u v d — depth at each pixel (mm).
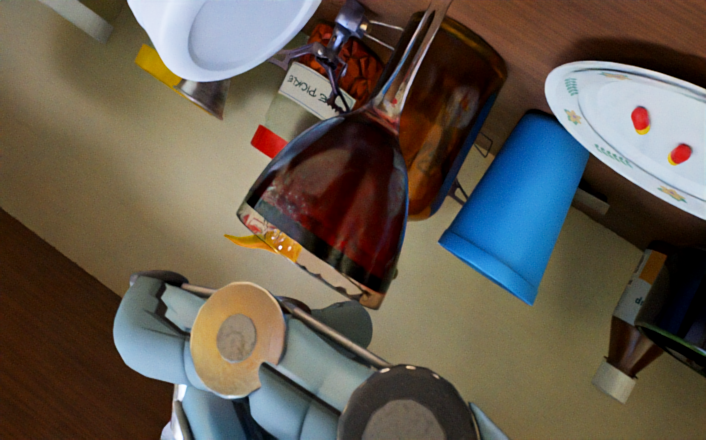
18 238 600
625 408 565
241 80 625
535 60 326
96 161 639
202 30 279
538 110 395
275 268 611
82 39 648
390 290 596
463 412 93
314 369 105
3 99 656
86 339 494
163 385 505
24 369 401
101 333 521
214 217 621
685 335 354
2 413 347
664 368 563
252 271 613
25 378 392
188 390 131
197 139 627
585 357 571
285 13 311
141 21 293
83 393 418
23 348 423
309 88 504
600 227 576
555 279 578
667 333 364
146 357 113
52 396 393
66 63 649
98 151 640
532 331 578
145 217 630
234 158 622
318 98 503
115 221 633
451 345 587
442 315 589
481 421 98
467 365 584
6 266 526
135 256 629
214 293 110
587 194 482
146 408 453
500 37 327
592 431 567
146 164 633
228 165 622
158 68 520
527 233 374
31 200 646
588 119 332
